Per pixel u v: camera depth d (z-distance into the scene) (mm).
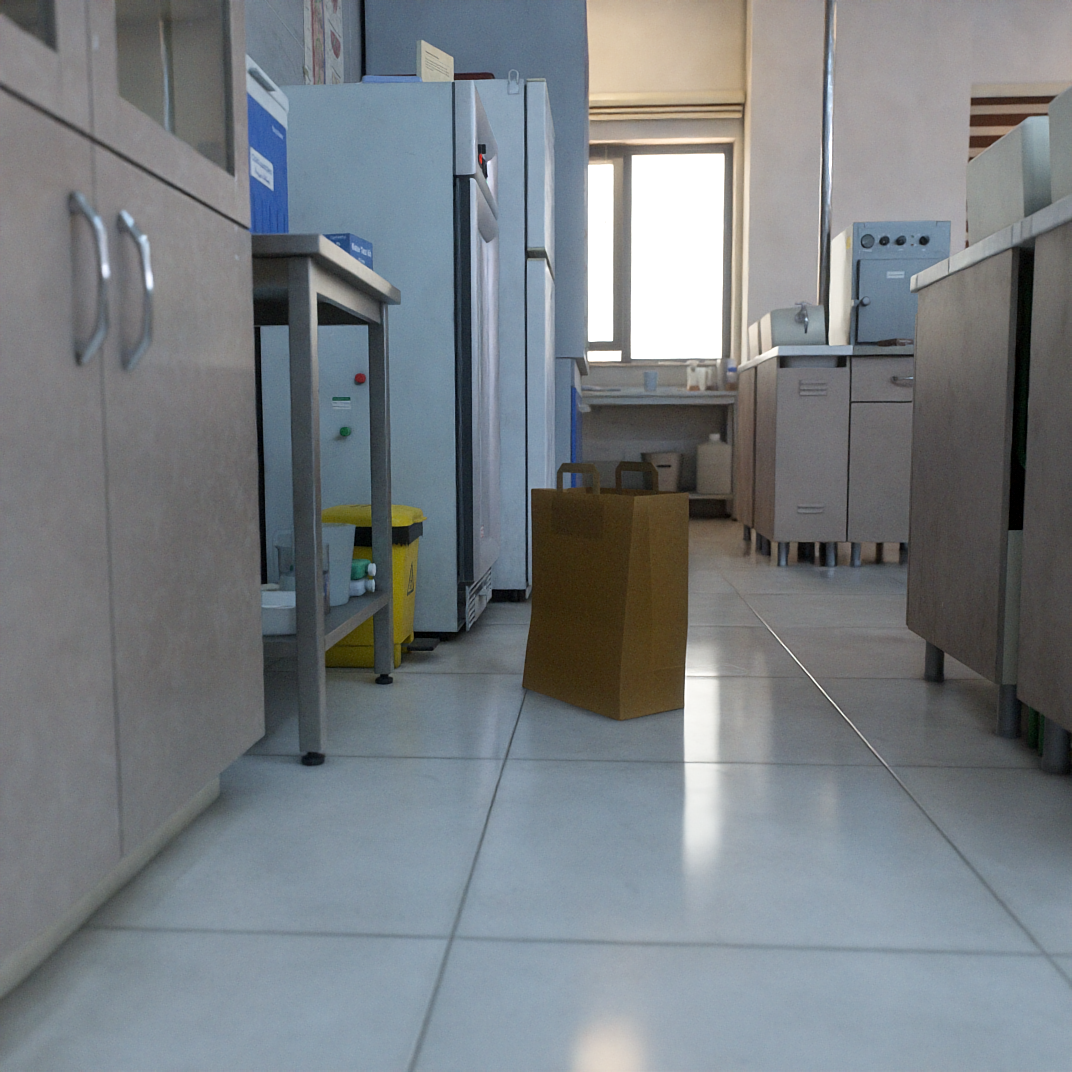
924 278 2128
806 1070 853
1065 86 6239
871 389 3980
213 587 1295
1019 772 1602
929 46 6101
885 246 4232
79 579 964
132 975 1007
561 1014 937
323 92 2498
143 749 1099
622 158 6607
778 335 4227
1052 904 1152
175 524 1180
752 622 2890
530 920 1118
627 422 6677
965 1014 935
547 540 2093
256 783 1562
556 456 3952
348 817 1422
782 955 1041
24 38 870
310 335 1580
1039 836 1347
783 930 1094
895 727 1850
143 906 1154
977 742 1759
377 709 1983
